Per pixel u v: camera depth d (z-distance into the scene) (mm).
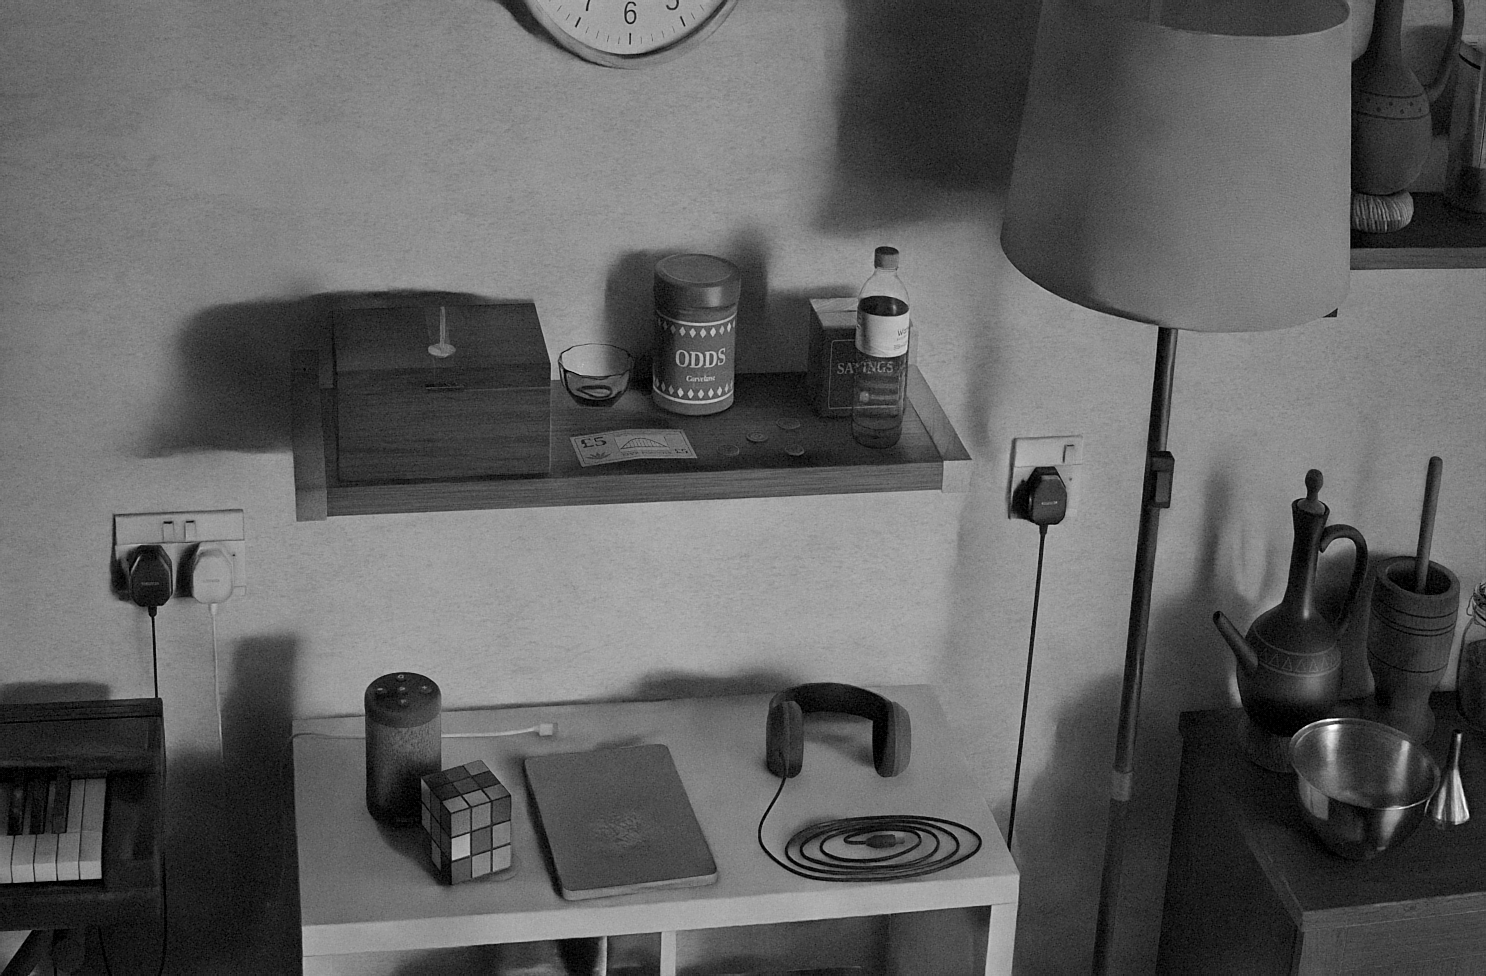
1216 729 2923
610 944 2875
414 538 2704
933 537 2832
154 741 2545
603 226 2623
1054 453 2816
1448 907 2639
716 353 2586
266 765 2763
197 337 2575
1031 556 2866
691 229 2644
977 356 2764
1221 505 2895
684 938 2953
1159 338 2556
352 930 2409
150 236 2526
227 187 2526
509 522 2720
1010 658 2908
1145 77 2316
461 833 2458
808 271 2688
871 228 2685
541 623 2770
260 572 2681
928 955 2807
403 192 2566
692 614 2804
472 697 2785
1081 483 2846
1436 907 2635
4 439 2569
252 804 2776
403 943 2426
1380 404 2892
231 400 2606
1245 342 2826
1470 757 2890
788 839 2579
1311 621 2799
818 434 2580
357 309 2521
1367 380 2877
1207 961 2905
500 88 2548
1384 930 2647
